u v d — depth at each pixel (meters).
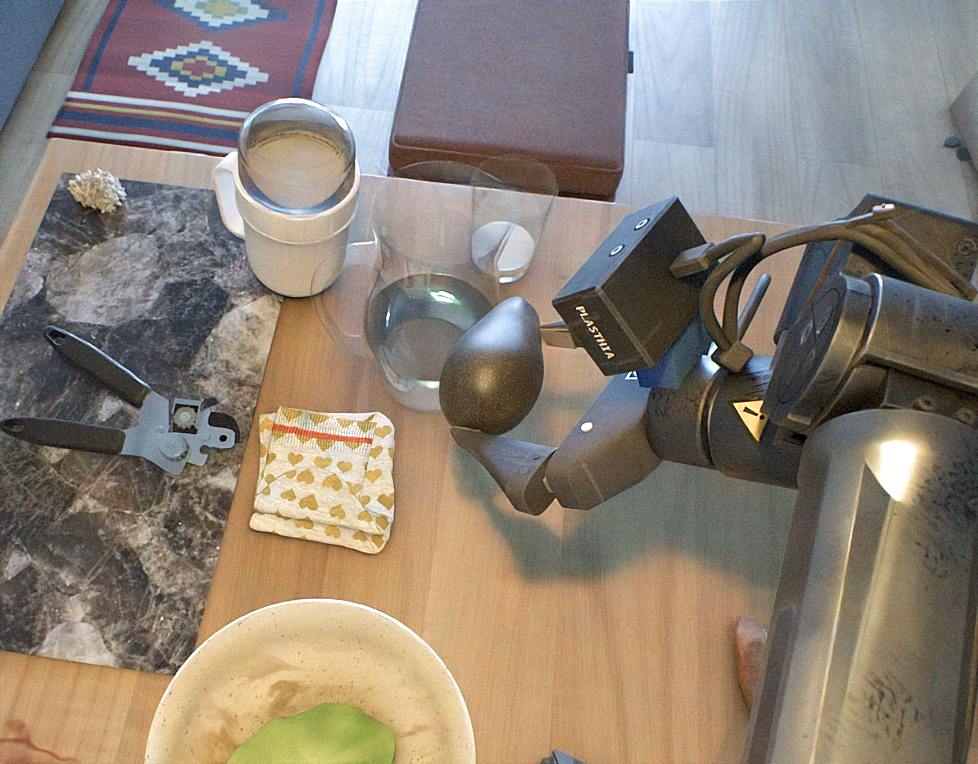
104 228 0.808
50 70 1.991
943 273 0.308
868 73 2.037
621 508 0.692
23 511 0.678
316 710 0.580
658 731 0.614
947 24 2.121
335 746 0.579
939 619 0.228
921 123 1.965
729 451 0.367
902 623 0.228
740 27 2.103
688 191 1.859
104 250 0.796
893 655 0.224
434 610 0.651
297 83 1.978
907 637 0.226
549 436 0.721
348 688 0.608
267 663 0.602
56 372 0.736
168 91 1.959
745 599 0.660
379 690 0.603
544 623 0.648
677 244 0.356
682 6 2.134
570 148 1.359
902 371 0.256
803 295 0.355
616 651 0.640
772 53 2.062
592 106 1.402
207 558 0.663
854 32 2.102
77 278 0.781
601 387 0.743
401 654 0.583
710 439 0.372
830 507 0.248
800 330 0.307
